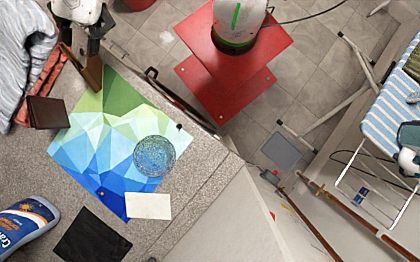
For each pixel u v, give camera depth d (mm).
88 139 512
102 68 519
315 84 1420
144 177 509
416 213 602
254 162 1403
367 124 555
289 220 597
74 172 510
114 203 506
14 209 434
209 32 673
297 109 1415
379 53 1428
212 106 1404
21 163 512
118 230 505
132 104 516
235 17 433
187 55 1429
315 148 1404
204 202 508
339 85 1420
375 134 554
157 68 1427
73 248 501
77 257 501
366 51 1429
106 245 502
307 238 509
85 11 330
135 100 516
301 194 1255
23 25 416
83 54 511
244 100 1405
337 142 1277
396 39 1359
